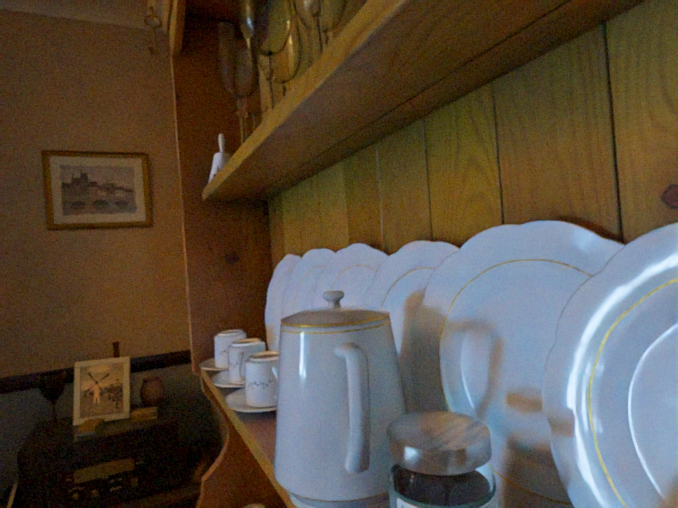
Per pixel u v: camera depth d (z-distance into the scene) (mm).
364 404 286
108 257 1957
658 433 228
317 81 326
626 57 252
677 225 219
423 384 364
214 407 2008
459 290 344
